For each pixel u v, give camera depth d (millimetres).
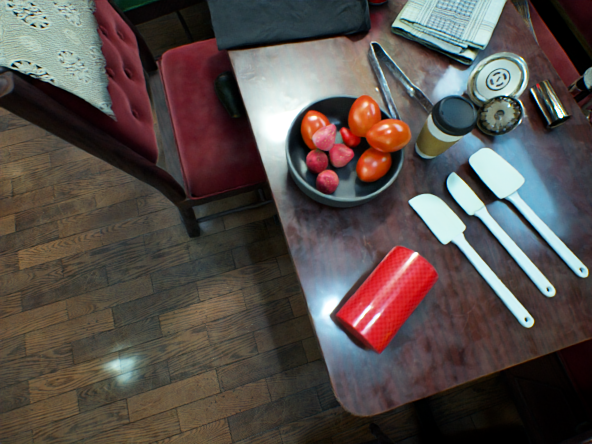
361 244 516
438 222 517
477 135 571
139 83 734
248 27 633
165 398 1028
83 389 1035
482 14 615
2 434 999
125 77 674
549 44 897
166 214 1199
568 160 558
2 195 1219
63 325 1089
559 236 520
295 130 531
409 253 438
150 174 680
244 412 1018
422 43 621
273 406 1023
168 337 1080
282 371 1053
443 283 499
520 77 551
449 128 457
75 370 1051
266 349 1070
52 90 472
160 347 1071
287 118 580
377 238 518
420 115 582
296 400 1028
